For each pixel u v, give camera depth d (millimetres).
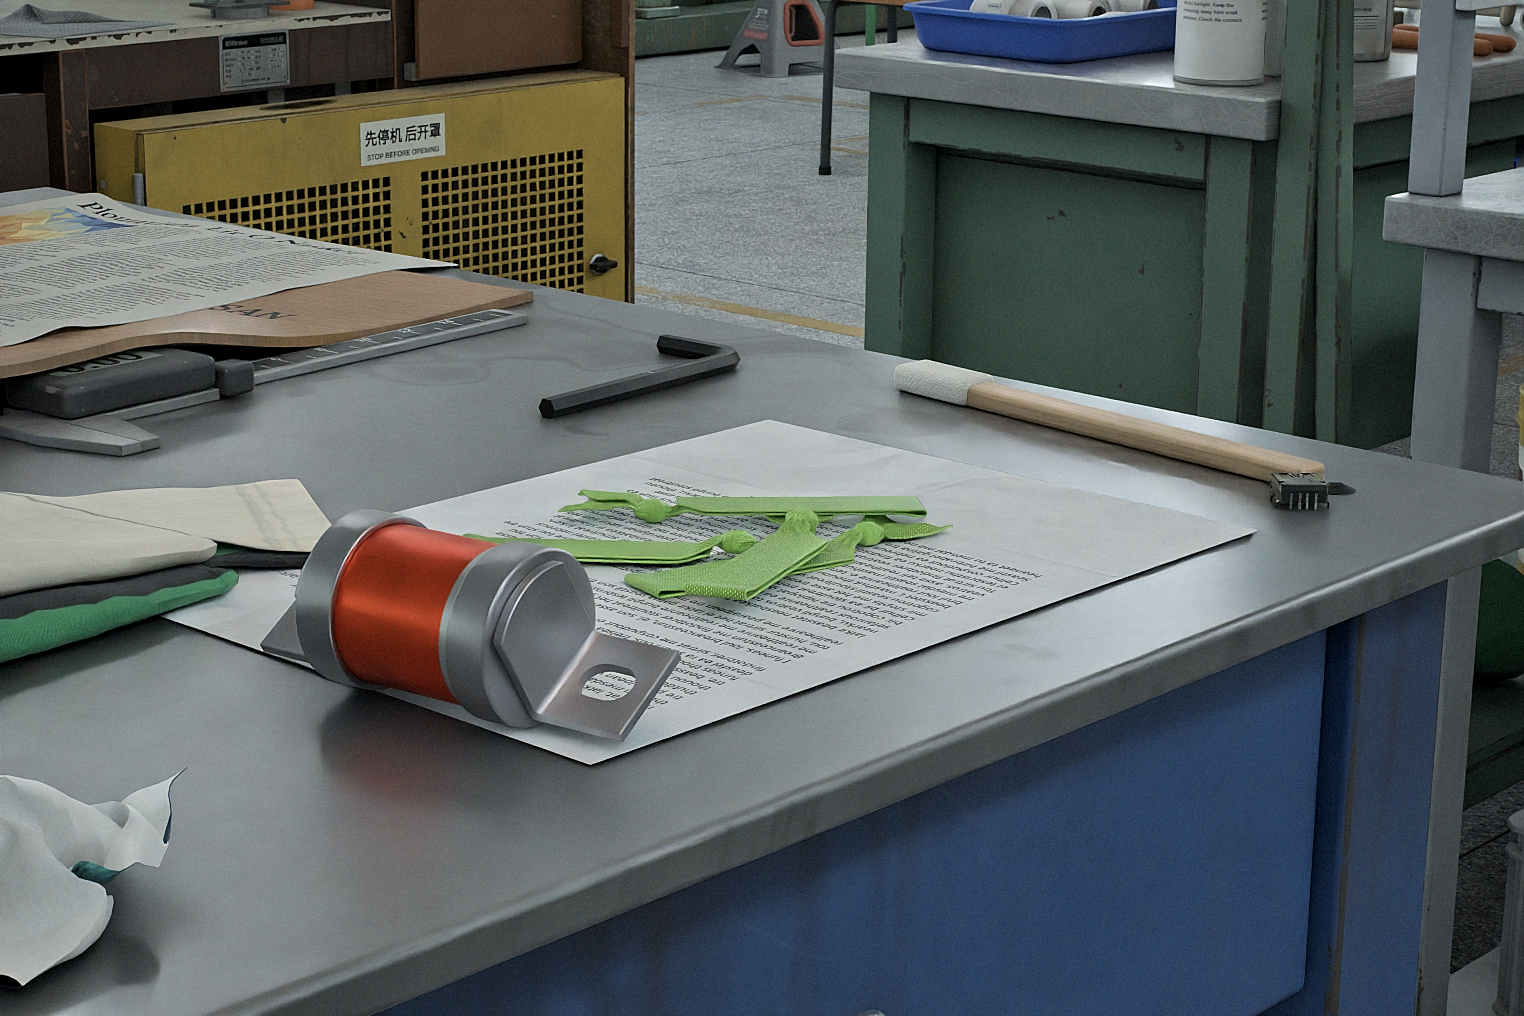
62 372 898
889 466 857
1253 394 2155
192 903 544
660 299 5406
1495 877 2786
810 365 989
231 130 3278
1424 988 2029
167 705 650
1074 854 742
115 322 1017
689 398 940
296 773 610
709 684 666
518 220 3629
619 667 633
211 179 3270
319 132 3371
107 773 609
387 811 590
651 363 989
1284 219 2084
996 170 2310
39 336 996
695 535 784
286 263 1130
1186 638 706
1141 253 2232
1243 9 2108
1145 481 847
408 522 655
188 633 700
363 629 636
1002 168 2306
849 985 682
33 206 1239
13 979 502
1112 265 2252
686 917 634
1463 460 1929
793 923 662
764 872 651
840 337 5104
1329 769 830
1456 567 797
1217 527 798
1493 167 2446
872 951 686
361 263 1133
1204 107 2093
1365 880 844
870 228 2351
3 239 1189
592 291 3748
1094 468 861
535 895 551
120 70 3258
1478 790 2549
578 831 581
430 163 3505
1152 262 2227
